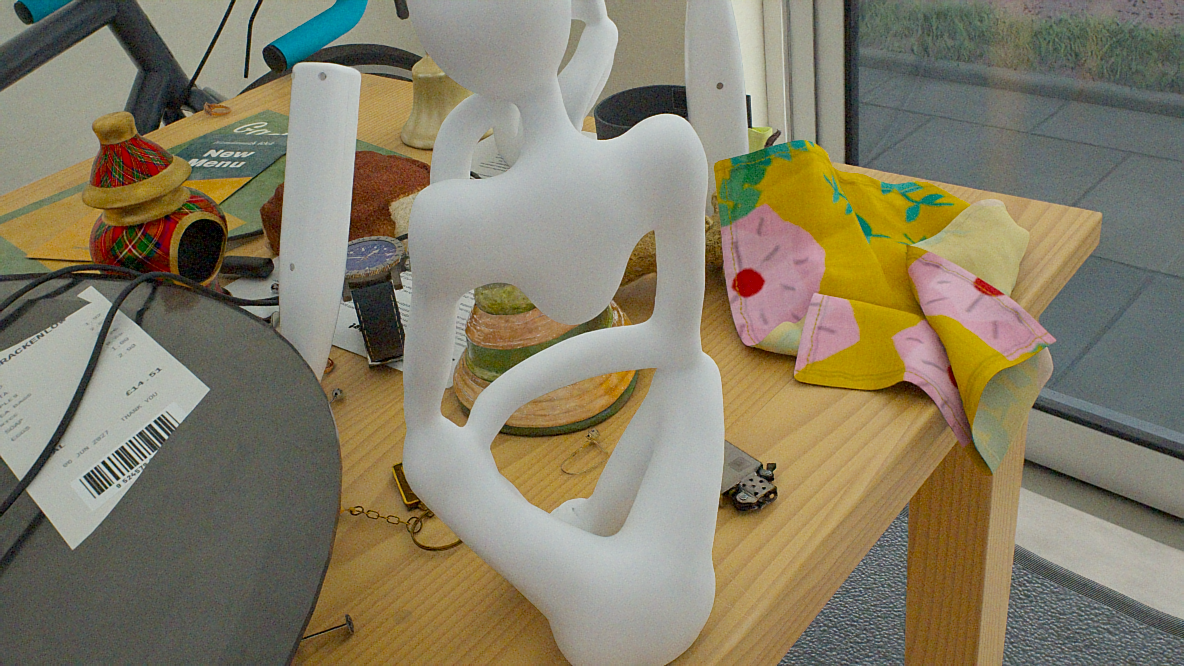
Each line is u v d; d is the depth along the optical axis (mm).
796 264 575
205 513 408
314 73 531
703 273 368
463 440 366
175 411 468
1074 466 1485
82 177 887
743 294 575
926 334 526
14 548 443
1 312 555
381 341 562
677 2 1418
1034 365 525
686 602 383
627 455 415
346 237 550
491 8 285
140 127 1144
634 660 384
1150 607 1303
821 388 523
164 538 407
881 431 491
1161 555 1376
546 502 480
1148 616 1293
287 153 544
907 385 517
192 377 480
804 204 579
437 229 303
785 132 1536
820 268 577
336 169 537
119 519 429
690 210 339
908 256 578
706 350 563
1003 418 519
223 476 423
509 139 766
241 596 357
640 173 323
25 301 558
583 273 327
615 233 325
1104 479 1461
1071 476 1508
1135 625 1284
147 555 403
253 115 945
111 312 520
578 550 371
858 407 508
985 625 758
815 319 546
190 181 832
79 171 899
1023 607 1327
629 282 613
